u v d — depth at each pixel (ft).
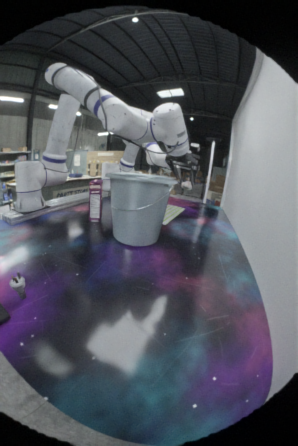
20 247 1.687
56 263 1.508
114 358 0.707
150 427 0.300
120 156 14.312
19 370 0.492
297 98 0.377
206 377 0.556
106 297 1.172
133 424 0.324
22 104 11.421
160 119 1.393
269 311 0.881
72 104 2.114
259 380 0.392
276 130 1.110
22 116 12.185
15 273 1.251
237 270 1.571
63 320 0.912
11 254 1.520
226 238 2.460
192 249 2.022
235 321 0.919
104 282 1.336
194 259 1.786
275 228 1.199
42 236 2.023
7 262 1.375
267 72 0.694
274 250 1.136
